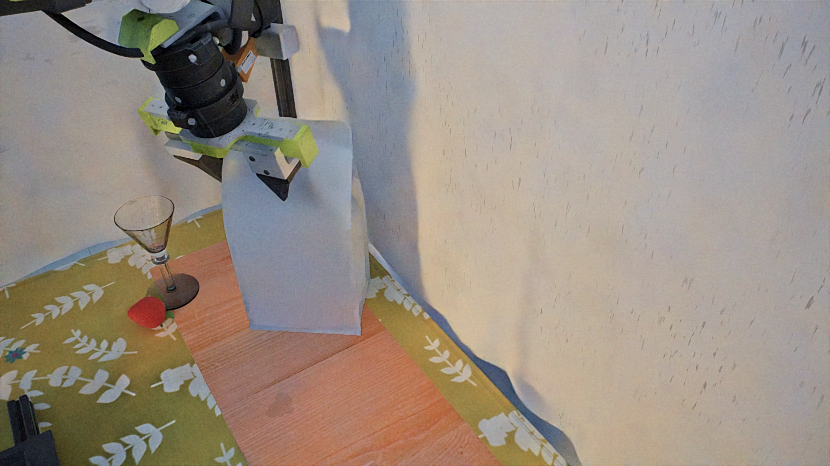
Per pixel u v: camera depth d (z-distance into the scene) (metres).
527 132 0.512
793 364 0.376
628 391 0.511
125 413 0.663
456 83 0.564
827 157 0.313
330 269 0.679
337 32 0.720
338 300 0.709
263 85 0.891
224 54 0.571
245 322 0.761
